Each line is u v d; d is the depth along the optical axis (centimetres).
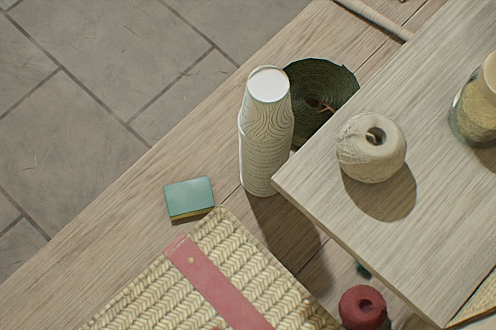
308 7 122.8
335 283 103.1
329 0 123.4
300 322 81.6
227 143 112.0
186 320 81.6
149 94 205.2
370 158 63.5
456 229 67.3
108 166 195.8
